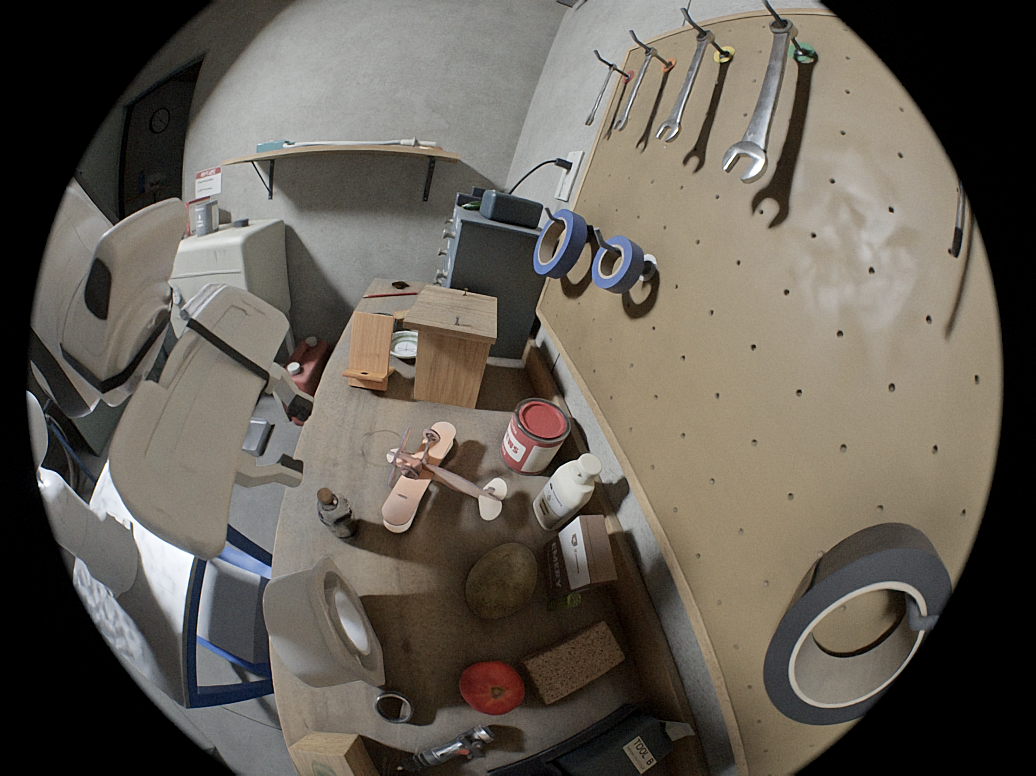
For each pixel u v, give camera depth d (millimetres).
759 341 156
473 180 969
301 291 1073
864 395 75
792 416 127
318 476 305
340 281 1112
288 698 75
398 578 245
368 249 1056
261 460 950
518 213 472
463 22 429
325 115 586
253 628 297
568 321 442
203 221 485
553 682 165
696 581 172
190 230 496
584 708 151
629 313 305
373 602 213
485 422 475
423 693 144
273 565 192
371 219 970
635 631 221
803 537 97
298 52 297
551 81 573
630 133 269
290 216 826
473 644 206
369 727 88
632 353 299
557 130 541
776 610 91
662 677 155
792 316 128
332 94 529
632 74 228
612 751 76
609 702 156
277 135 551
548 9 404
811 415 113
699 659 142
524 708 149
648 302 275
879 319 62
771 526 125
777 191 117
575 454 408
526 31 497
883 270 52
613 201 324
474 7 373
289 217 827
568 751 91
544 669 178
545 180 610
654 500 245
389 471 351
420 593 239
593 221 374
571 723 134
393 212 979
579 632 226
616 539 296
